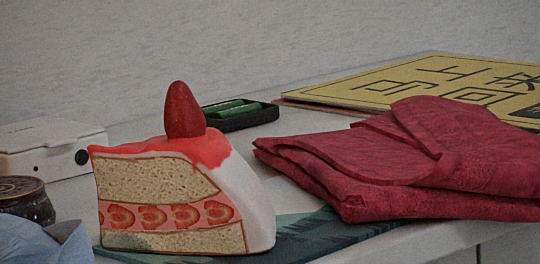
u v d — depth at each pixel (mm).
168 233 897
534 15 1631
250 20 1370
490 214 944
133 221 905
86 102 1265
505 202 949
